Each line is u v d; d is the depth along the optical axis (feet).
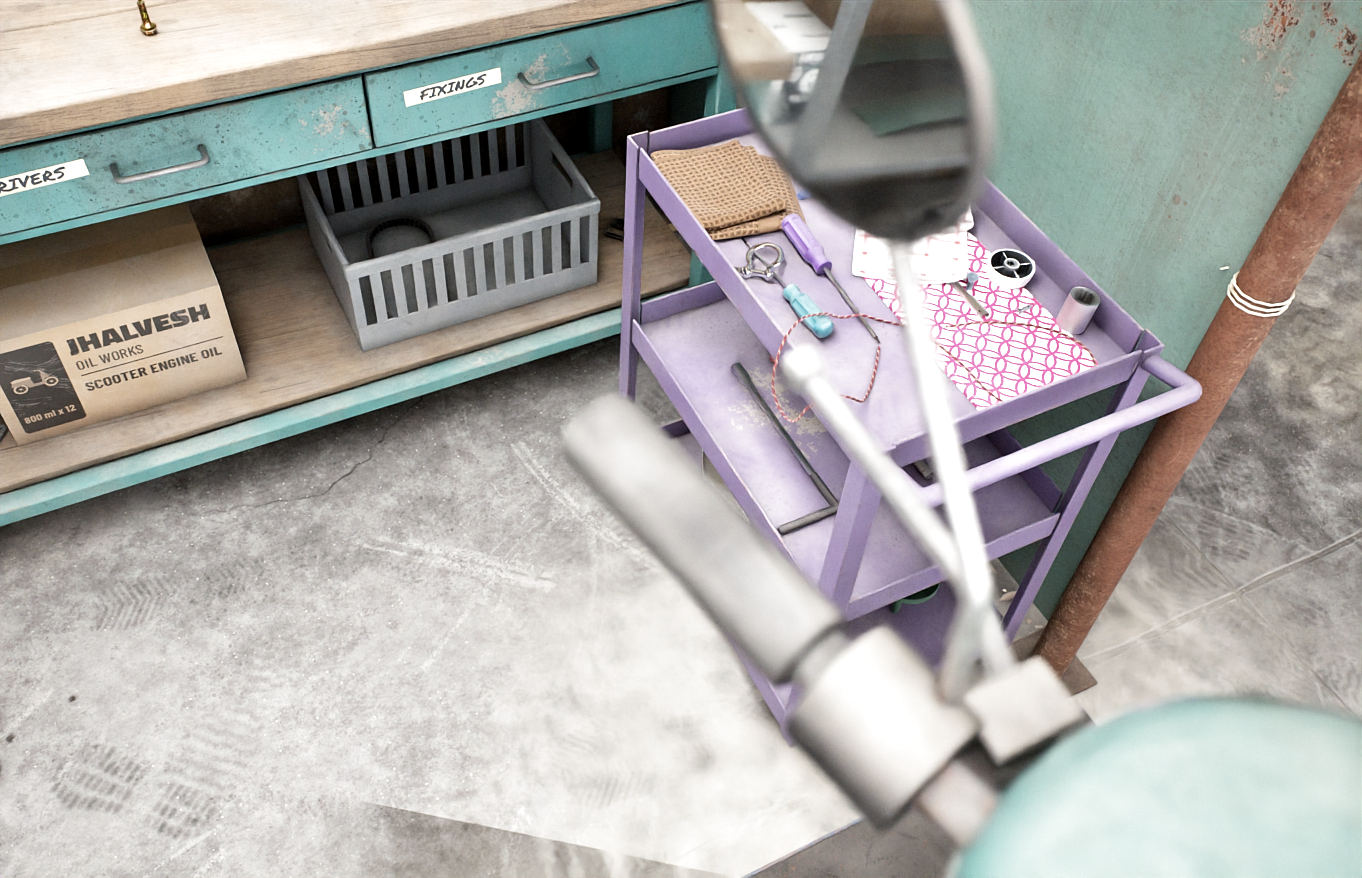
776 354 4.651
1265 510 7.410
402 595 6.672
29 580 6.610
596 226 7.194
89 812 5.802
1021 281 4.939
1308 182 4.084
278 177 5.603
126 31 5.196
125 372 6.442
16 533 6.802
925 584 5.228
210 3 5.375
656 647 6.545
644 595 6.756
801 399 5.933
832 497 5.492
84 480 6.421
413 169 8.114
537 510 7.099
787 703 5.693
